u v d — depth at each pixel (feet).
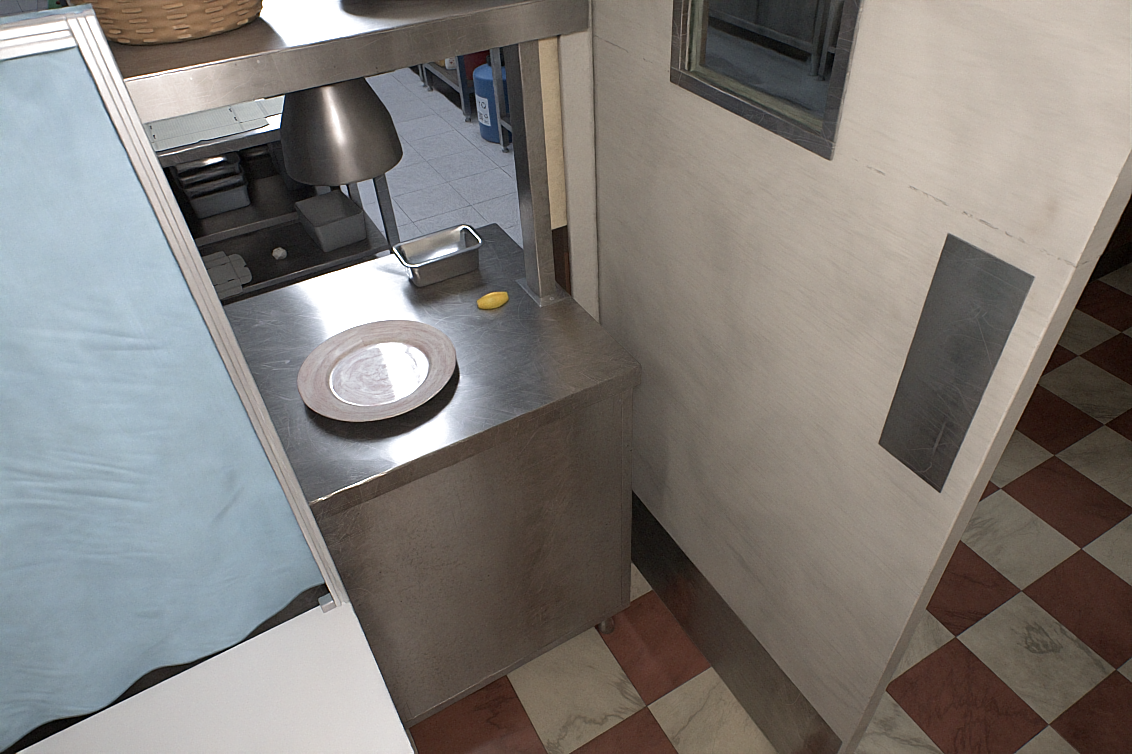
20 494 2.593
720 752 5.421
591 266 5.032
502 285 4.876
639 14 3.647
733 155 3.403
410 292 4.855
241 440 2.975
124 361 2.503
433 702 5.186
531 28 3.251
